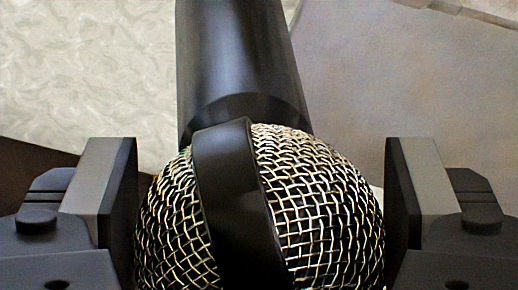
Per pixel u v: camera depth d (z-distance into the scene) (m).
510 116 1.207
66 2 1.218
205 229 0.187
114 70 1.262
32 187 0.196
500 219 0.165
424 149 0.199
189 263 0.186
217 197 0.185
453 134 1.220
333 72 1.182
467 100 1.197
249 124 0.197
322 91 1.195
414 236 0.174
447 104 1.200
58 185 0.197
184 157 0.196
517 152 1.231
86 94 1.279
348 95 1.197
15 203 1.244
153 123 1.298
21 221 0.164
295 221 0.185
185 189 0.190
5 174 1.268
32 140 1.314
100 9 1.222
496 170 1.244
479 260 0.143
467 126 1.215
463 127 1.215
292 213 0.186
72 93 1.279
